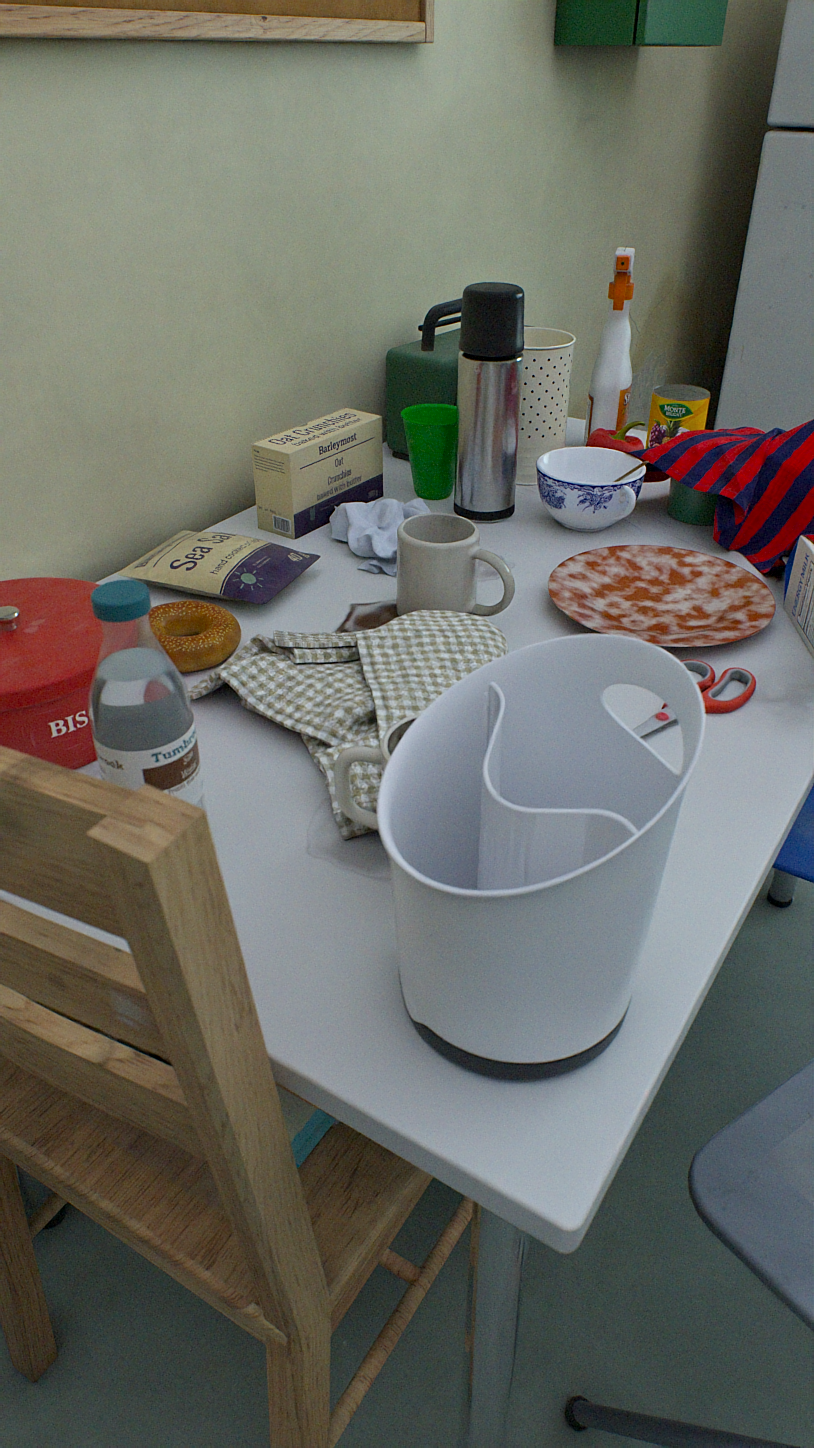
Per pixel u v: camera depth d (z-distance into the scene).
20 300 0.923
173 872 0.406
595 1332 1.134
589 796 0.601
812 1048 1.458
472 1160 0.520
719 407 2.406
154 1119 0.602
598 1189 0.508
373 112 1.256
